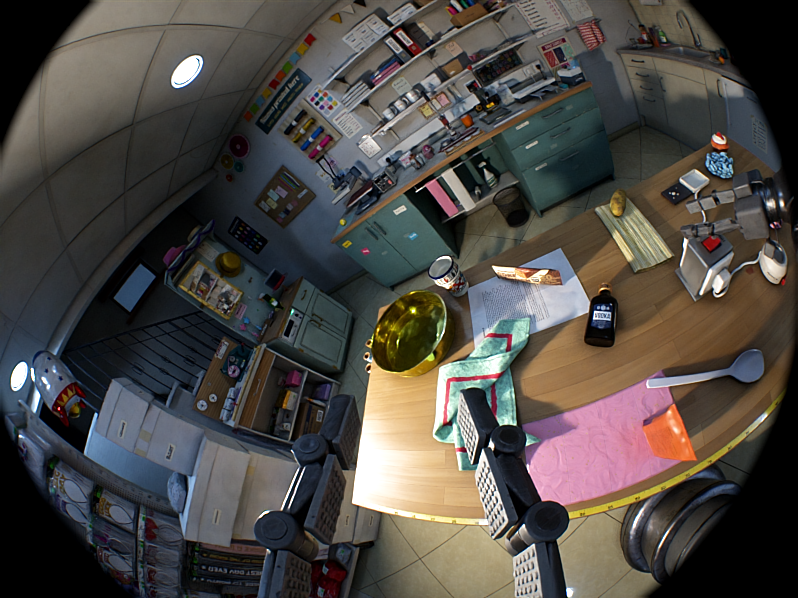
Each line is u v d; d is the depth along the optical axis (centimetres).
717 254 13.8
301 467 7.5
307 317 217.3
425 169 159.0
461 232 237.8
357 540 85.2
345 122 184.7
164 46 36.3
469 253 210.8
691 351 17.8
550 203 159.5
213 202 253.3
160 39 30.8
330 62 142.4
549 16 81.4
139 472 66.6
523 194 196.8
